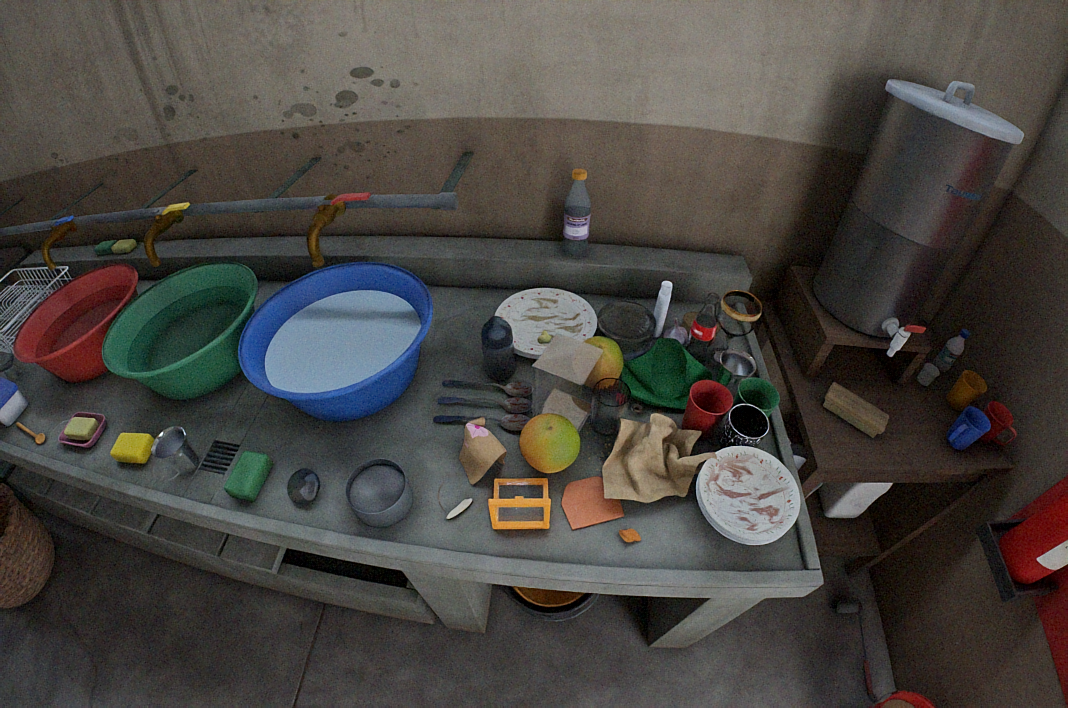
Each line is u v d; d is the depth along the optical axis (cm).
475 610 106.7
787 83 80.0
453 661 121.1
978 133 54.3
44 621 113.5
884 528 129.0
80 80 87.2
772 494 69.2
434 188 108.8
